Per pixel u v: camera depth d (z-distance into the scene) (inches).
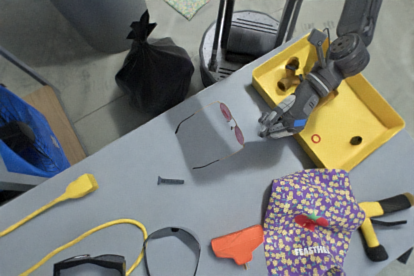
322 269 20.49
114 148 25.25
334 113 26.22
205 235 23.34
